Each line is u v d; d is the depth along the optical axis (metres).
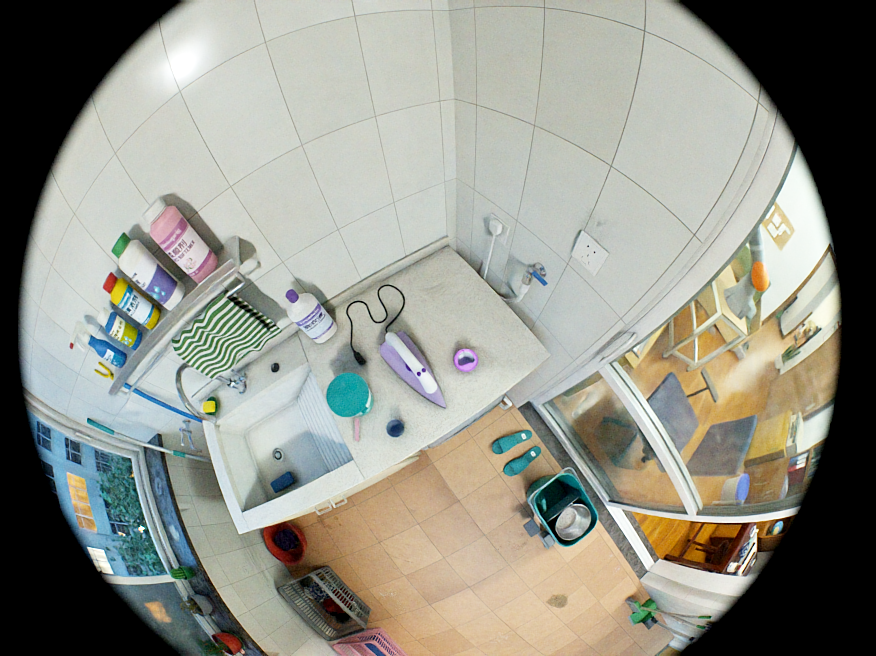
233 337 0.589
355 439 0.726
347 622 0.841
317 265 0.779
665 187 0.254
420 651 0.720
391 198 0.741
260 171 0.441
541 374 1.046
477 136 0.583
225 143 0.330
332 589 0.976
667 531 0.903
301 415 0.991
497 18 0.231
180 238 0.338
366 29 0.270
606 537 1.047
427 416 0.754
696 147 0.154
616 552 0.961
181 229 0.334
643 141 0.238
